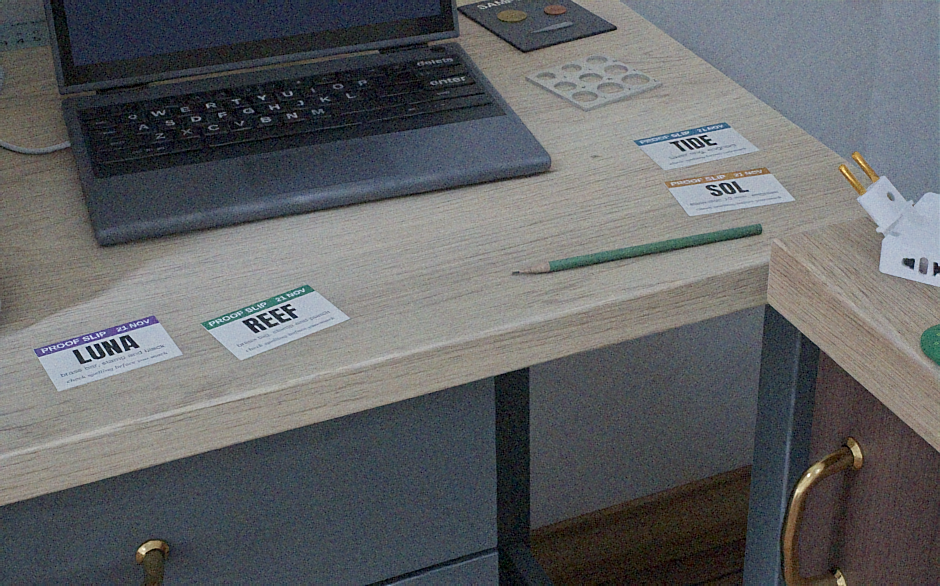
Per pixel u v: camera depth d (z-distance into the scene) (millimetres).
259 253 1093
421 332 1007
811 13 1814
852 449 1003
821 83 1866
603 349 1925
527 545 1891
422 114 1229
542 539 2014
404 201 1148
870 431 989
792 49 1827
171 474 998
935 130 1811
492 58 1351
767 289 1009
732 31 1784
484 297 1039
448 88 1263
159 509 1007
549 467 1979
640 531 2074
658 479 2061
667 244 1078
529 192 1155
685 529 2105
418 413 1050
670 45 1363
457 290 1047
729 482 2096
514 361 1026
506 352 1020
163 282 1065
